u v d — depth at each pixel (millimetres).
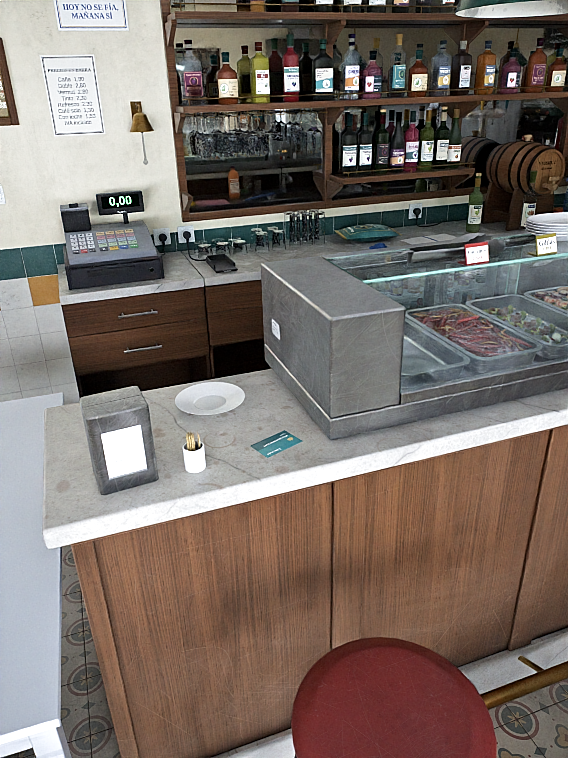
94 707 1834
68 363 3168
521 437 1436
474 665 1748
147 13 2650
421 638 1628
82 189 2851
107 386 3274
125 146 2838
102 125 2762
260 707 1516
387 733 961
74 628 2107
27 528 1523
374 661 1083
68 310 2523
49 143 2727
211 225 3130
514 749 1683
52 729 1075
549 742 1698
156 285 2599
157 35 2698
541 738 1709
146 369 3311
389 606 1526
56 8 2520
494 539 1560
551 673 1652
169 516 984
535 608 1737
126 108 2775
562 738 1707
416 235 3292
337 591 1419
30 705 1080
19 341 3036
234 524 1246
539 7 1163
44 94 2643
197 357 3079
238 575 1308
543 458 1495
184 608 1294
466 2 1031
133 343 2678
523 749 1682
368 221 3423
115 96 2739
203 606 1310
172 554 1223
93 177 2846
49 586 1341
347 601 1446
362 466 1083
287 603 1395
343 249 3061
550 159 3165
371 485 1333
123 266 2567
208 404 1262
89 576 1161
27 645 1199
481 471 1437
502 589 1663
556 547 1669
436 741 948
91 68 2656
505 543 1583
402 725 972
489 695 1598
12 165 2712
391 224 3481
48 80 2620
